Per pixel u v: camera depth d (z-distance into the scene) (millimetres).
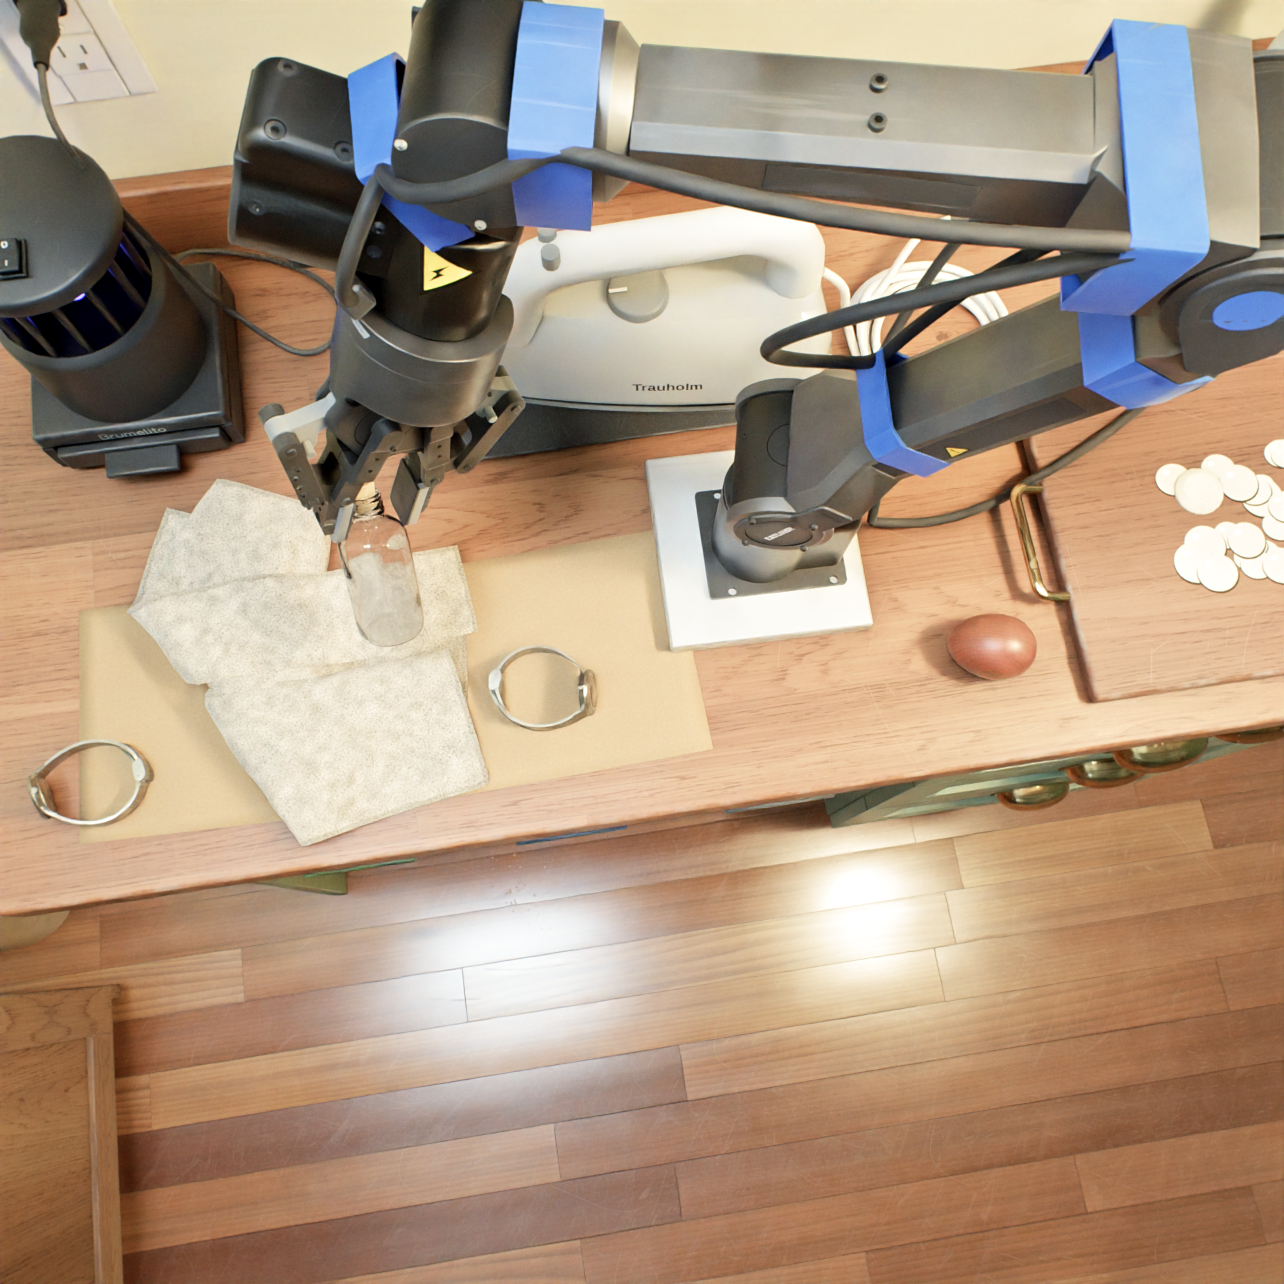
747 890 1604
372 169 385
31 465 783
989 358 508
